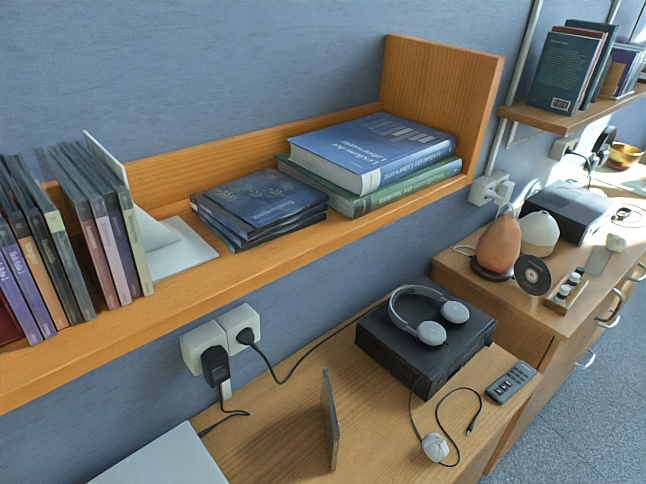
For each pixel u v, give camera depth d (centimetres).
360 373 98.7
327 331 109.3
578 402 183.2
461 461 82.7
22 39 42.0
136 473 72.5
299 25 62.1
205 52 54.7
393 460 82.2
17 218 33.2
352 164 58.3
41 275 36.4
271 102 65.1
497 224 116.6
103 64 47.7
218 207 53.7
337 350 104.0
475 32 92.1
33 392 36.0
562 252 136.1
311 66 67.0
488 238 118.3
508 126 124.8
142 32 48.8
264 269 48.8
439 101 71.0
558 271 127.7
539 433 170.4
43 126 46.6
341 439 85.3
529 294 118.4
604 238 144.1
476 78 64.8
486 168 127.1
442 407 92.3
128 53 48.8
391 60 75.5
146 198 56.8
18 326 38.1
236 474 78.7
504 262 118.0
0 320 40.1
